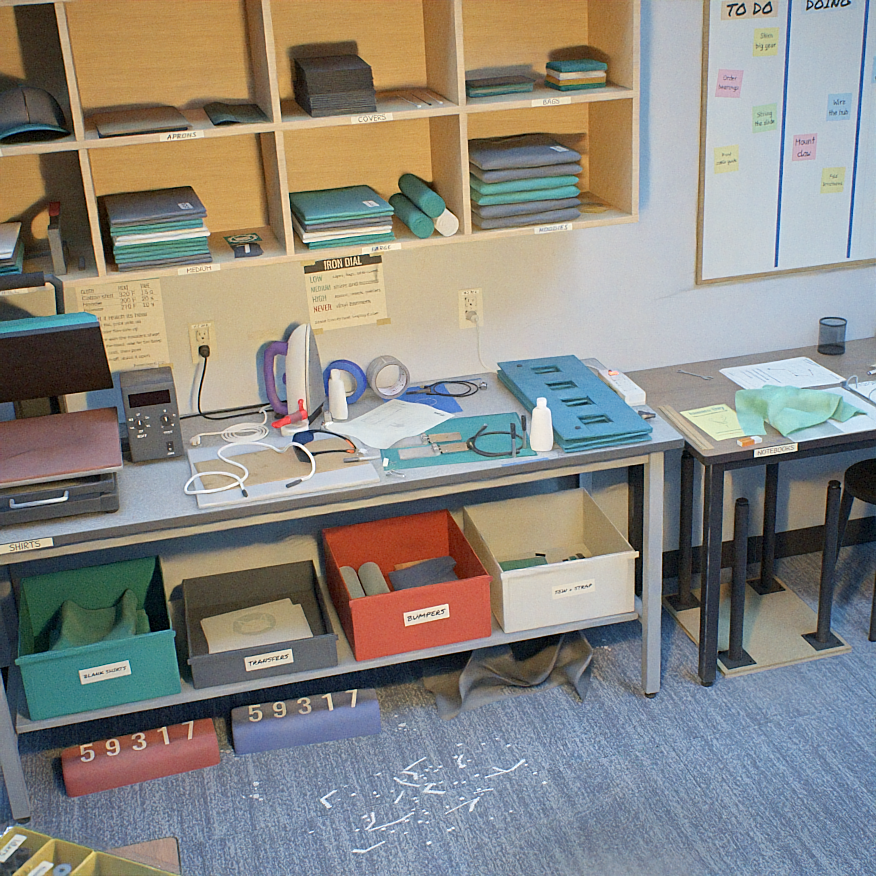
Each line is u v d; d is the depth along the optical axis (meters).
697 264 3.821
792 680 3.675
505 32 3.423
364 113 3.112
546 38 3.457
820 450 3.461
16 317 3.388
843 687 3.633
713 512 3.438
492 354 3.774
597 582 3.513
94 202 3.010
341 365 3.563
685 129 3.664
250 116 3.120
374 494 3.118
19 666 3.175
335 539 3.731
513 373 3.639
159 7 3.185
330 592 3.730
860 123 3.781
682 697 3.626
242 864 3.093
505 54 3.445
